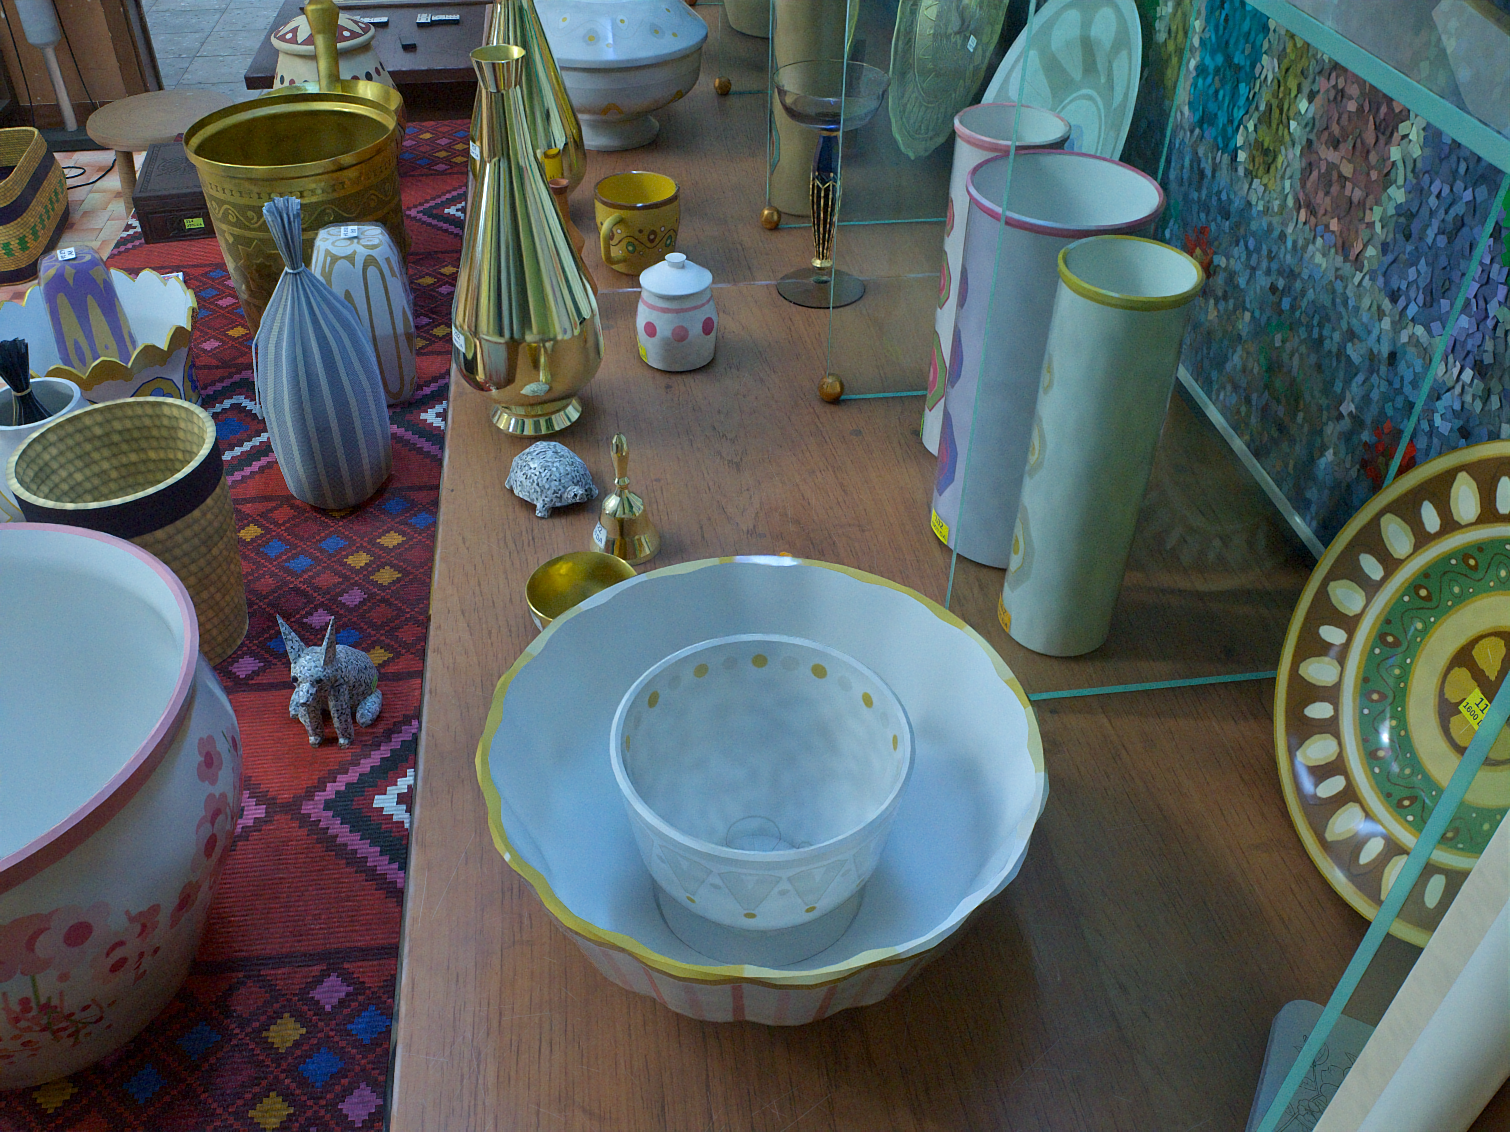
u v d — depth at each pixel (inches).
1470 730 24.53
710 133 58.29
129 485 43.40
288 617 45.35
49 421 44.25
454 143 80.63
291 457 47.94
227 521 41.54
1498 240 24.66
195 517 39.58
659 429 38.98
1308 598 28.11
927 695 25.86
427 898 25.54
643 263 46.44
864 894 25.01
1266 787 28.10
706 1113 22.12
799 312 44.95
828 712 25.16
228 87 165.07
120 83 150.06
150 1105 31.16
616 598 25.71
